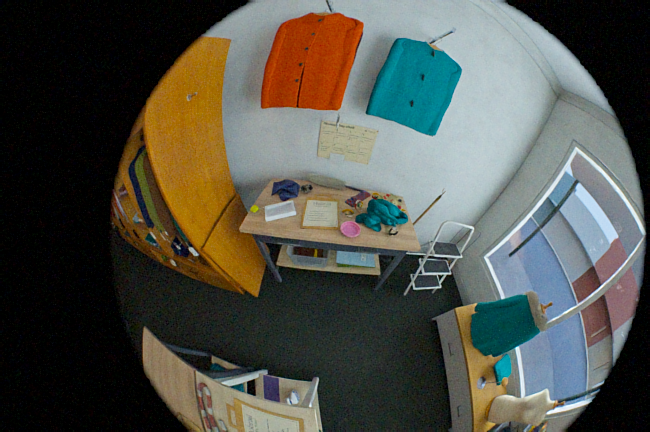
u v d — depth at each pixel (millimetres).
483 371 868
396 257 1187
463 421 579
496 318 954
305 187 1035
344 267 1547
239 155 839
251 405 197
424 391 1015
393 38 372
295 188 955
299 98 530
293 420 229
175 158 199
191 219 438
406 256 2141
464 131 928
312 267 1434
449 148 1063
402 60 462
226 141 691
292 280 1453
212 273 774
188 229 419
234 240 901
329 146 993
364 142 1005
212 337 689
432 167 1212
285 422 208
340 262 1485
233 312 975
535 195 986
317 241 921
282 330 1099
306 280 1509
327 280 1589
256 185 1114
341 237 884
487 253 1655
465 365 953
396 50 403
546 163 781
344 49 342
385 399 914
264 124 726
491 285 1497
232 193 854
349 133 935
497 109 708
